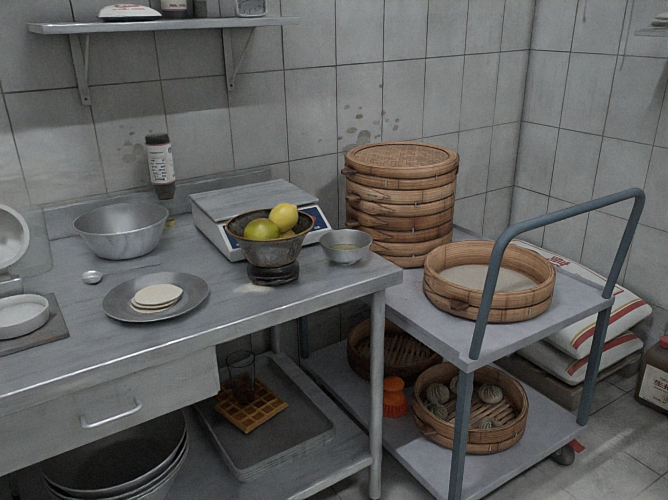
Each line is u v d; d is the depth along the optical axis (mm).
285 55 1768
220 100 1702
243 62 1701
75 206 1555
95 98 1512
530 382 2181
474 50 2189
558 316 1473
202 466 1570
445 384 1924
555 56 2259
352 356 1999
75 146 1525
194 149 1710
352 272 1330
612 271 1515
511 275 1656
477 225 2556
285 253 1228
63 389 980
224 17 1625
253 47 1702
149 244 1432
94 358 1022
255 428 1658
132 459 1515
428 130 2200
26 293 1262
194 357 1120
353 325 2340
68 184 1548
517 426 1639
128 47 1514
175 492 1487
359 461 1576
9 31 1358
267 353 2075
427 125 2188
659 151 1999
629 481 1744
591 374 1670
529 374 2175
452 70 2163
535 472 1785
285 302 1201
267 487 1497
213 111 1702
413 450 1668
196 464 1577
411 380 1918
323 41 1823
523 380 2211
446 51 2115
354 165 1694
